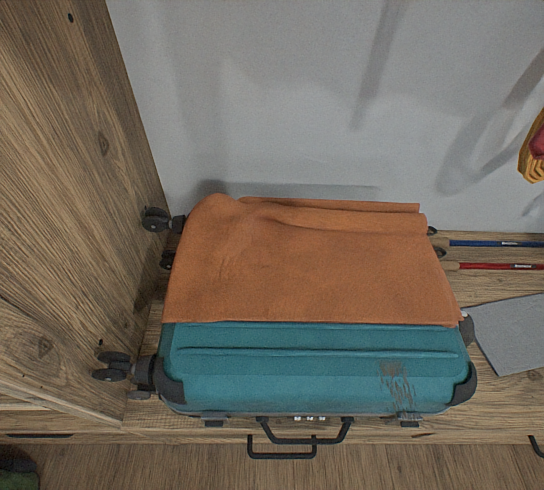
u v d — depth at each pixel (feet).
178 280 1.564
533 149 0.792
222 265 1.579
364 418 1.766
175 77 1.790
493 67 1.749
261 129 2.066
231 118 2.000
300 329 1.491
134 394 1.713
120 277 1.748
